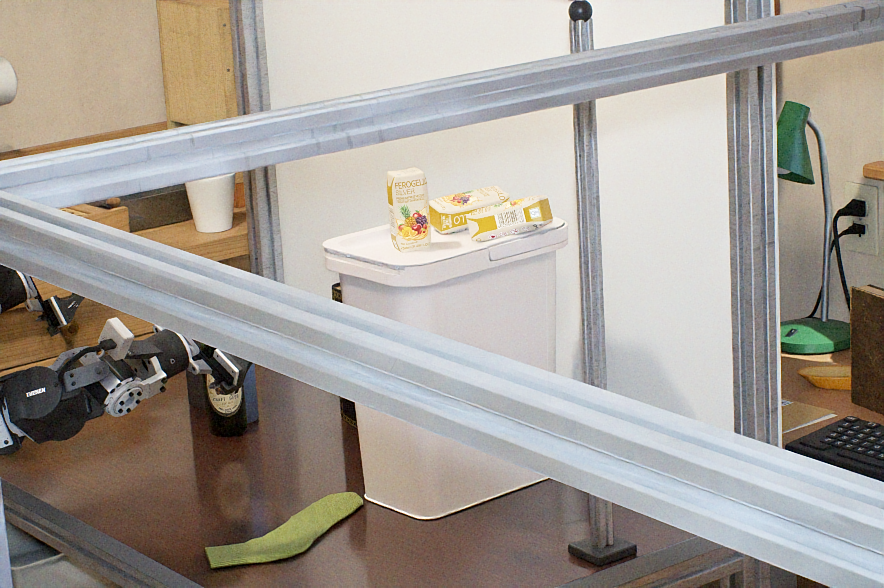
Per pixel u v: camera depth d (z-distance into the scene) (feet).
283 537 9.240
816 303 12.022
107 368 8.687
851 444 10.093
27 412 8.691
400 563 8.970
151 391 8.846
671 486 1.790
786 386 11.158
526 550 9.025
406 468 9.389
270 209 12.017
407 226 9.339
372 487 9.620
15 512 10.310
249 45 11.744
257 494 9.822
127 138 3.095
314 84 11.513
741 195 8.987
